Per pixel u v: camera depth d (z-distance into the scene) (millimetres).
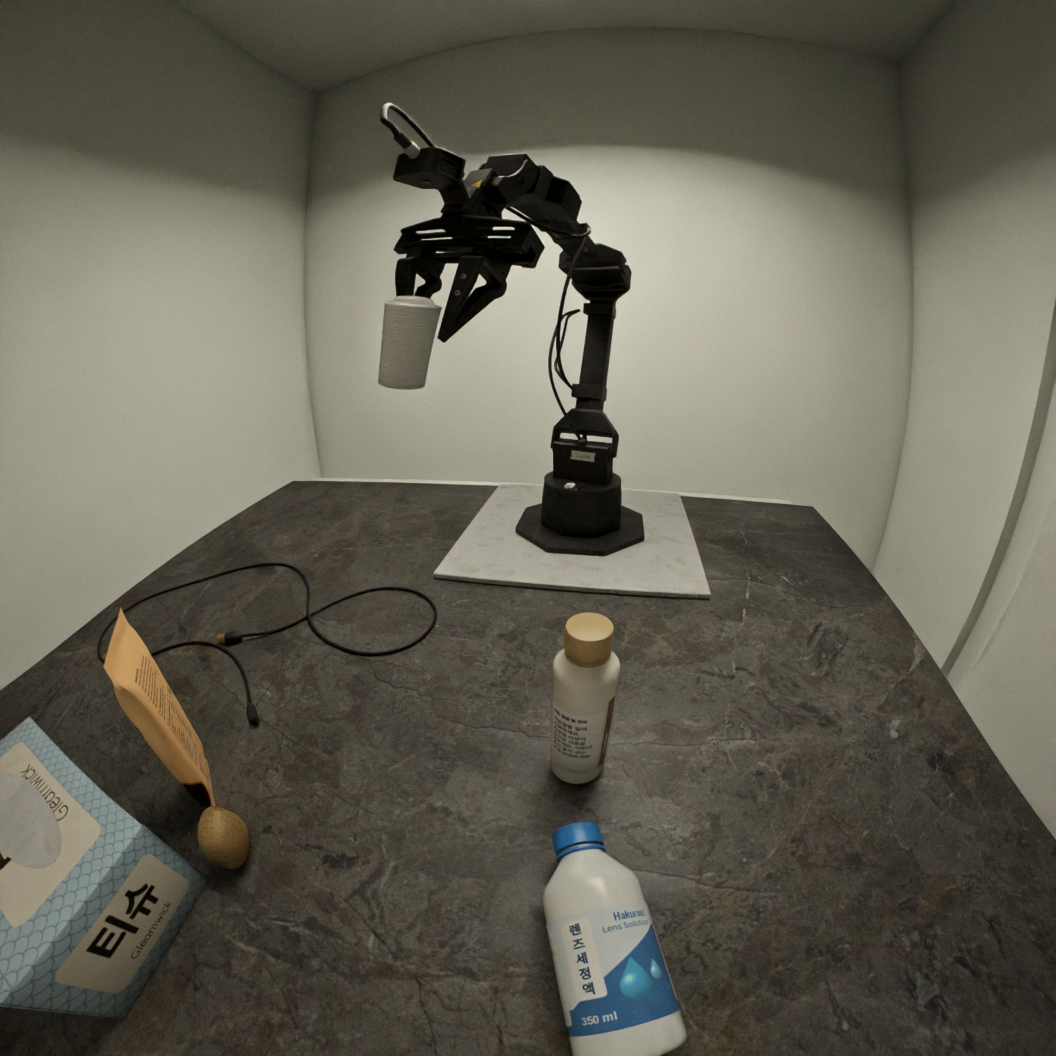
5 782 111
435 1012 122
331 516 811
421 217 1144
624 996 105
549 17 649
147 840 133
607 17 633
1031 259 363
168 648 408
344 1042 95
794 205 870
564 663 263
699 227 1000
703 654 435
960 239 552
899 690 321
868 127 629
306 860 213
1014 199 351
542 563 613
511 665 438
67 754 213
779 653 420
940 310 733
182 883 145
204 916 141
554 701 273
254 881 182
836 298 969
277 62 650
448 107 928
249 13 429
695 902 188
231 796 249
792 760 287
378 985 133
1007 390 525
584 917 154
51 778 131
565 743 279
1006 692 509
